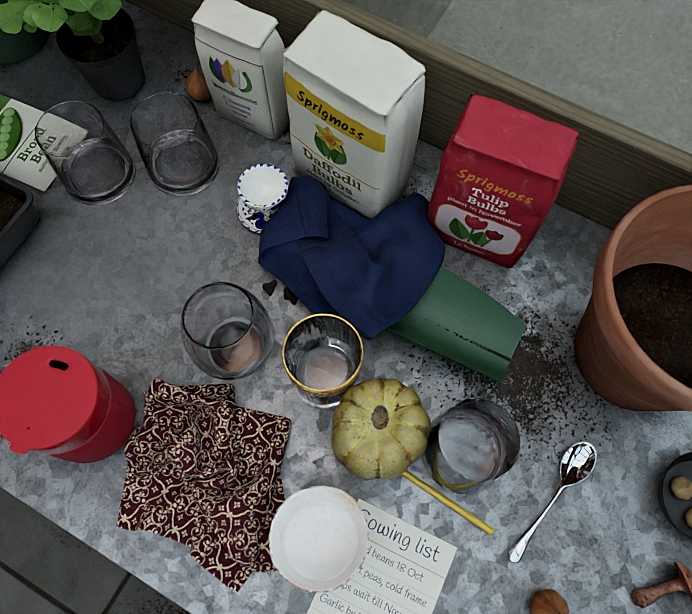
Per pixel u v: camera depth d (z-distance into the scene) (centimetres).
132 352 67.1
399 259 67.6
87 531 60.6
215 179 74.8
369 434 55.9
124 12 73.8
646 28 198.0
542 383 66.1
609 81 190.4
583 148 64.1
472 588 59.0
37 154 75.1
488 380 66.1
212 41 65.0
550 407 65.2
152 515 59.5
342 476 62.6
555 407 65.1
